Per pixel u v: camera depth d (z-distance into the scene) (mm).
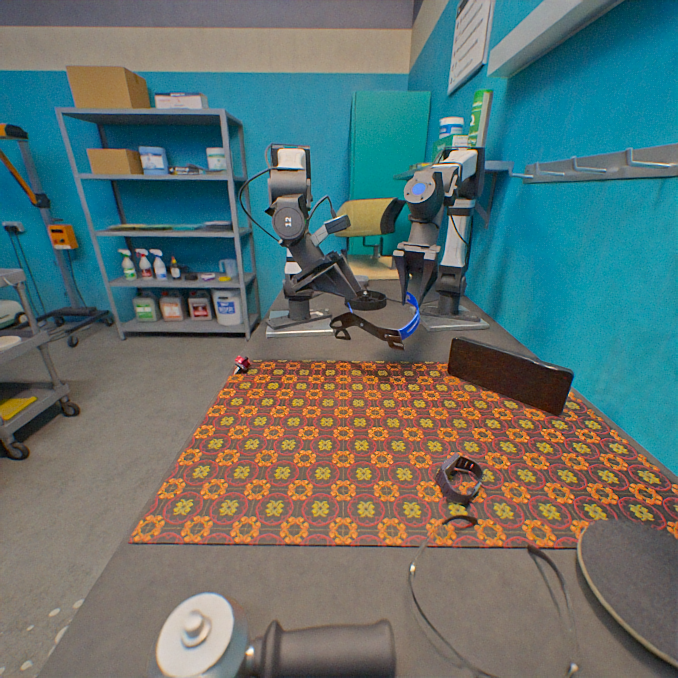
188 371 2564
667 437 513
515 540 390
